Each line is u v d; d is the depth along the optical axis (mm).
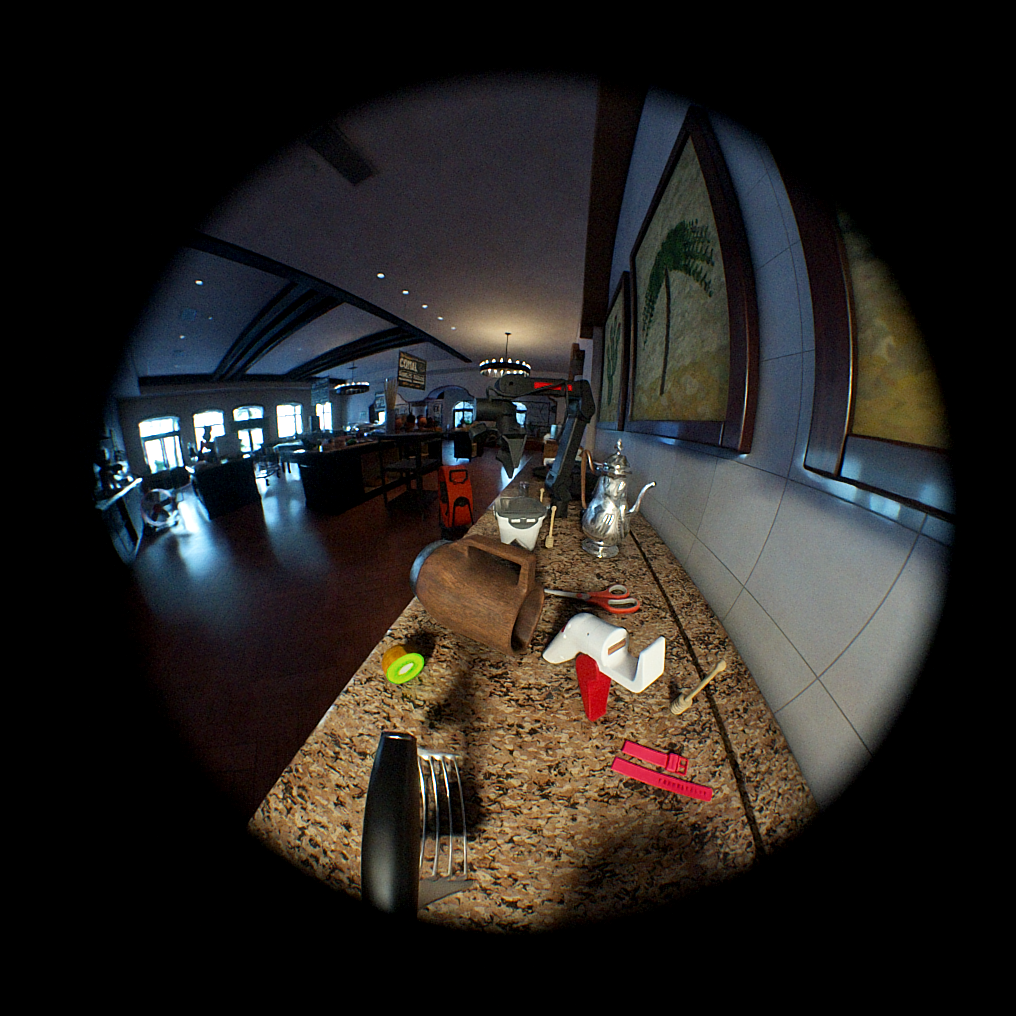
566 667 250
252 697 333
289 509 2375
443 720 165
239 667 406
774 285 124
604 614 347
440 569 261
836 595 87
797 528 168
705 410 394
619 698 198
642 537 629
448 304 3108
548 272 2183
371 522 2405
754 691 145
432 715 168
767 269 121
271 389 5595
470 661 251
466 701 194
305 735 349
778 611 170
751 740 87
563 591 405
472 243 1563
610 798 85
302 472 2377
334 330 3627
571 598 387
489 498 3544
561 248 1641
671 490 600
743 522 289
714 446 370
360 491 2891
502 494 932
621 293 981
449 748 135
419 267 1882
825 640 82
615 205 659
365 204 642
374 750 108
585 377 2462
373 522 2412
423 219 1054
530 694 211
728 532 329
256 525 1749
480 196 875
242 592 840
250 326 1669
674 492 580
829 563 107
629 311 919
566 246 1594
